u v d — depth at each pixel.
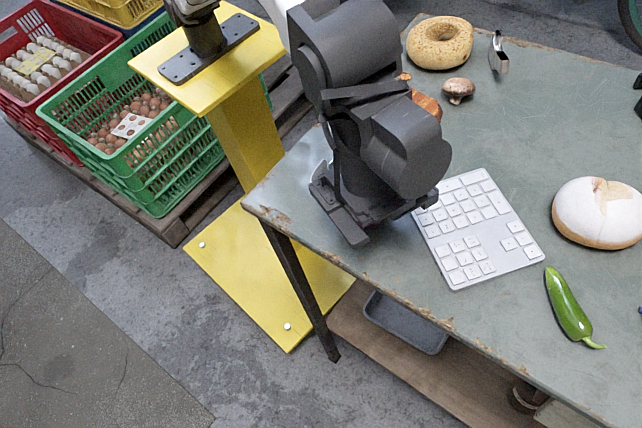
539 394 0.529
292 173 0.659
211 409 1.261
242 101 0.888
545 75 0.687
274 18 0.387
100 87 1.545
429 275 0.537
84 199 1.786
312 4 0.352
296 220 0.612
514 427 0.921
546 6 1.990
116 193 1.614
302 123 1.828
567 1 1.986
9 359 1.442
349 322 1.099
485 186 0.585
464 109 0.675
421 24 0.738
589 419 0.442
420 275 0.539
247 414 1.238
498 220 0.556
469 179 0.594
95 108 1.627
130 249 1.613
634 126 0.609
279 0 0.349
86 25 1.709
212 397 1.279
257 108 0.928
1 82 1.807
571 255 0.523
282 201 0.633
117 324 1.455
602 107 0.636
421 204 0.472
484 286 0.519
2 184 1.910
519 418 0.929
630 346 0.460
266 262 1.361
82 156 1.496
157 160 1.382
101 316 1.475
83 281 1.569
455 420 1.150
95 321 1.468
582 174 0.581
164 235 1.495
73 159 1.667
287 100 1.723
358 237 0.466
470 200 0.576
